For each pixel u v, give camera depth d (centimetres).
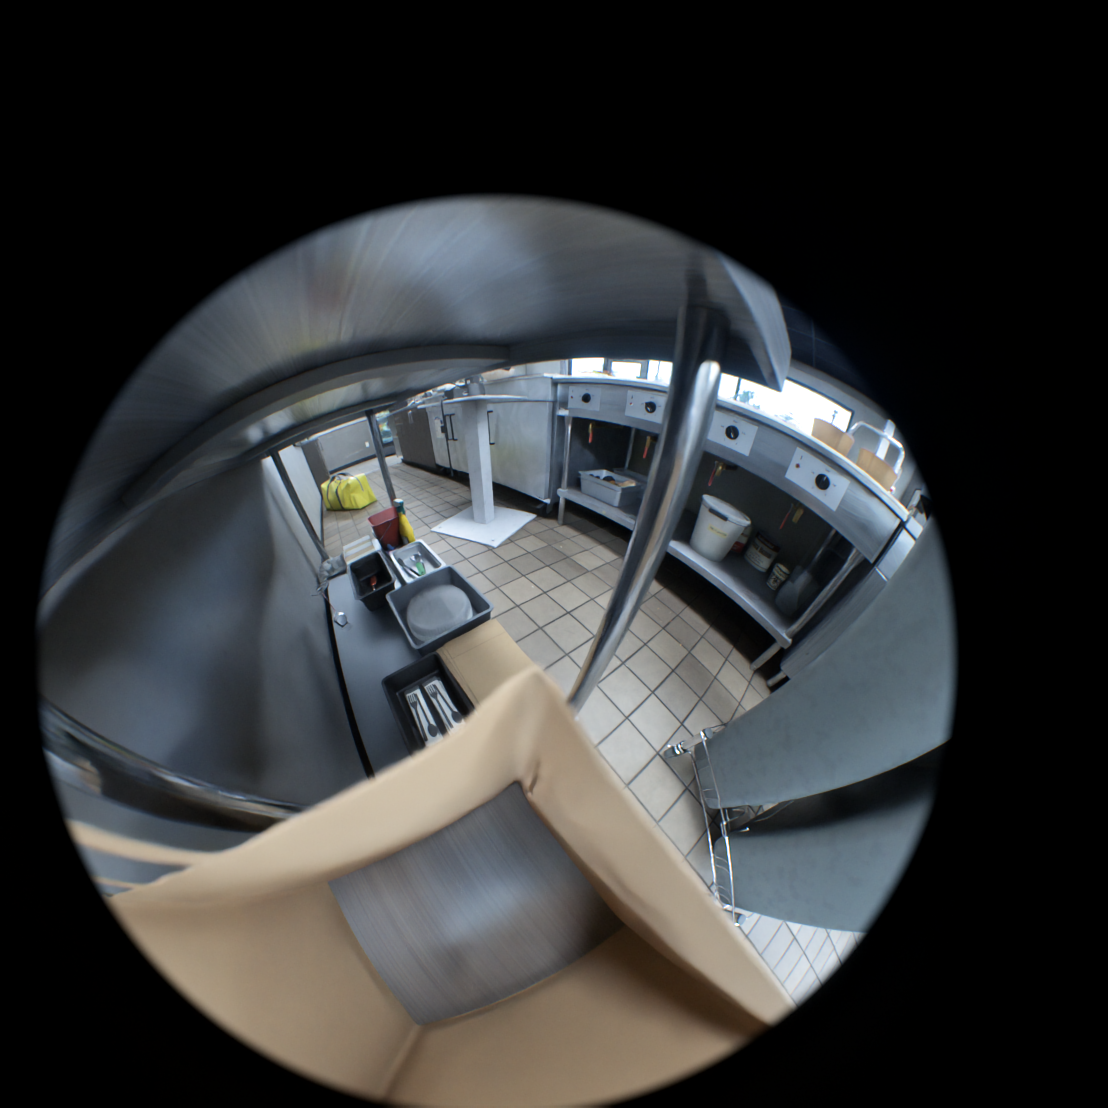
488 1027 7.8
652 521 18.0
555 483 128.9
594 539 136.9
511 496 183.6
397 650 78.0
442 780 7.5
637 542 20.7
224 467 29.4
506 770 16.3
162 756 10.0
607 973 10.8
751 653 83.2
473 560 127.1
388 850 17.3
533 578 115.3
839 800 14.6
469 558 128.5
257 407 11.4
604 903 19.7
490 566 122.9
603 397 67.7
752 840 27.5
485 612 72.8
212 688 21.9
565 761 7.0
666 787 59.1
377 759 57.6
